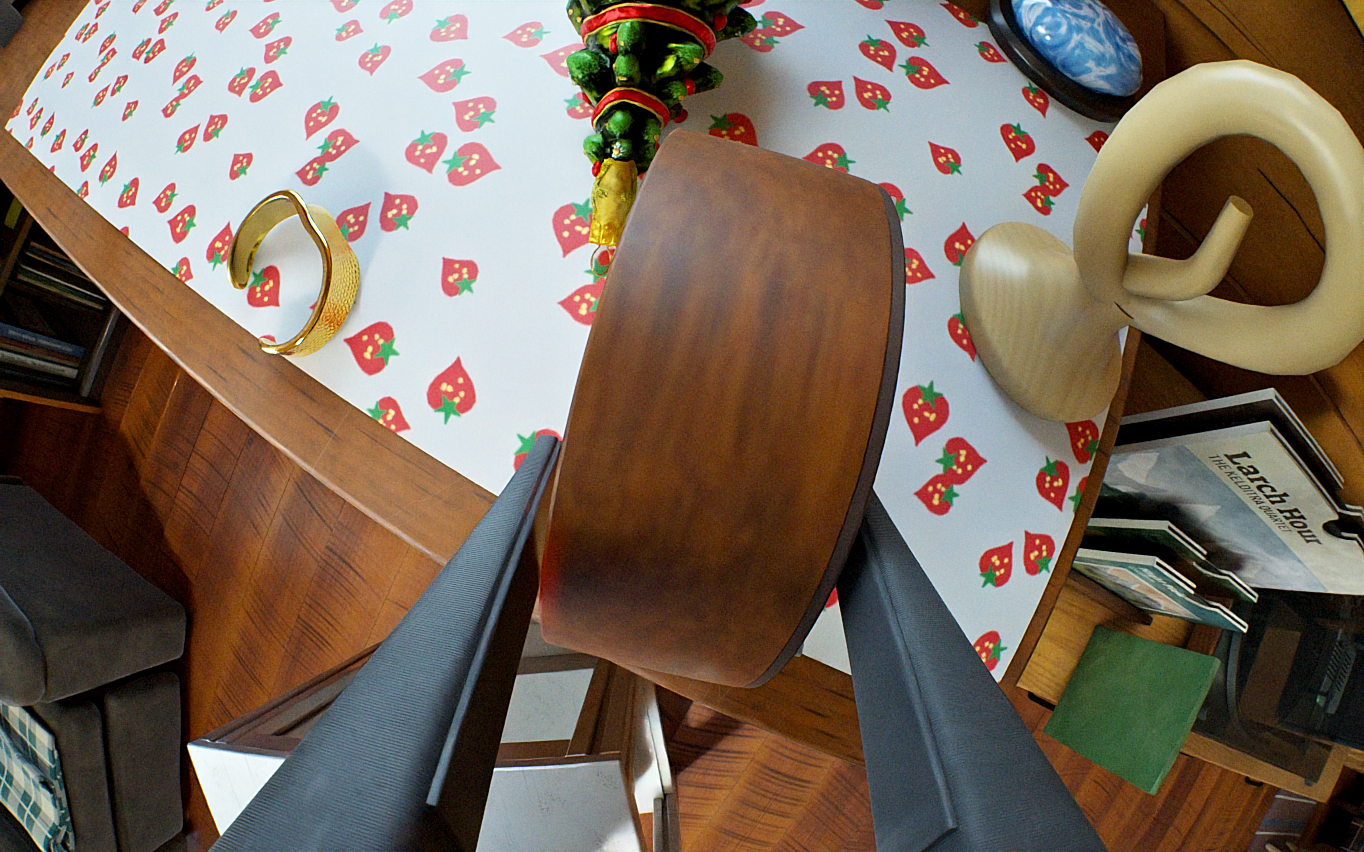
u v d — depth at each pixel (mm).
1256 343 103
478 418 192
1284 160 260
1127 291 143
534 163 203
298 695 496
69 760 544
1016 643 188
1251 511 293
